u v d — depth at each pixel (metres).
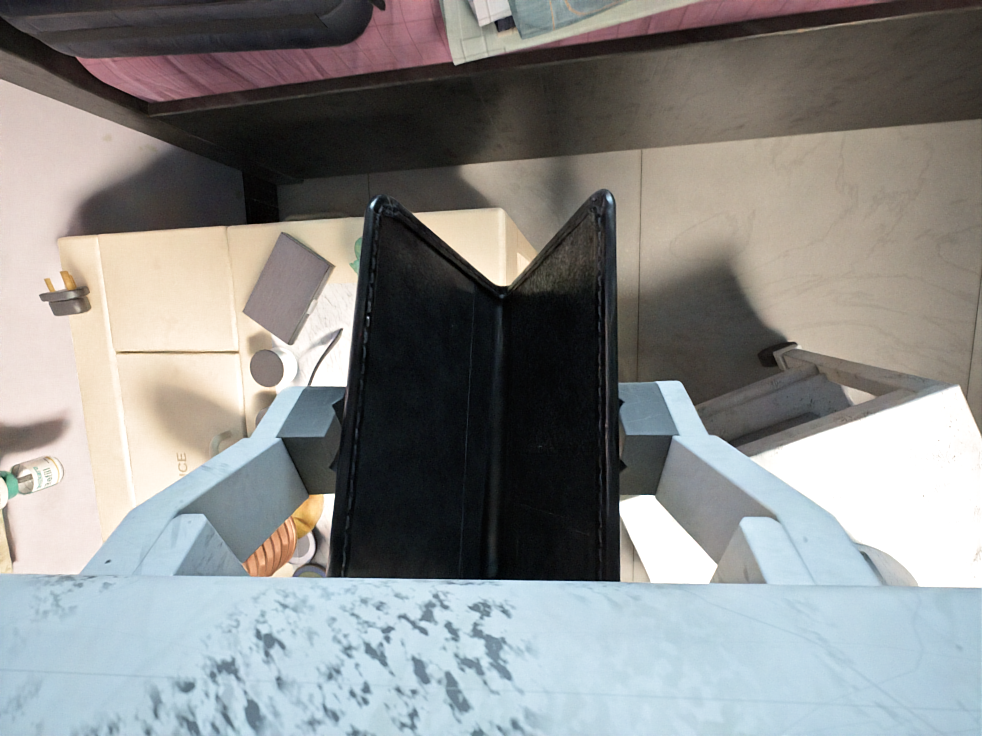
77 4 0.431
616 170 0.891
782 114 0.699
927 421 0.468
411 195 0.981
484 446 0.141
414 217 0.110
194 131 0.707
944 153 0.781
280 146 0.784
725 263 0.874
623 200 0.896
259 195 0.984
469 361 0.134
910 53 0.528
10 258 0.558
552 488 0.104
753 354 0.886
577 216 0.104
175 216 0.790
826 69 0.561
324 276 0.429
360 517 0.087
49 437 0.600
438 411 0.116
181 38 0.458
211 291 0.471
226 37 0.451
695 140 0.806
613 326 0.085
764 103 0.656
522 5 0.374
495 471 0.143
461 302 0.131
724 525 0.072
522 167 0.926
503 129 0.731
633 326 0.925
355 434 0.087
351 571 0.084
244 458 0.077
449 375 0.122
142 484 0.527
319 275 0.429
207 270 0.469
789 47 0.508
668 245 0.890
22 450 0.570
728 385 0.903
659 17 0.479
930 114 0.714
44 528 0.594
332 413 0.086
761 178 0.842
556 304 0.112
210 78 0.585
